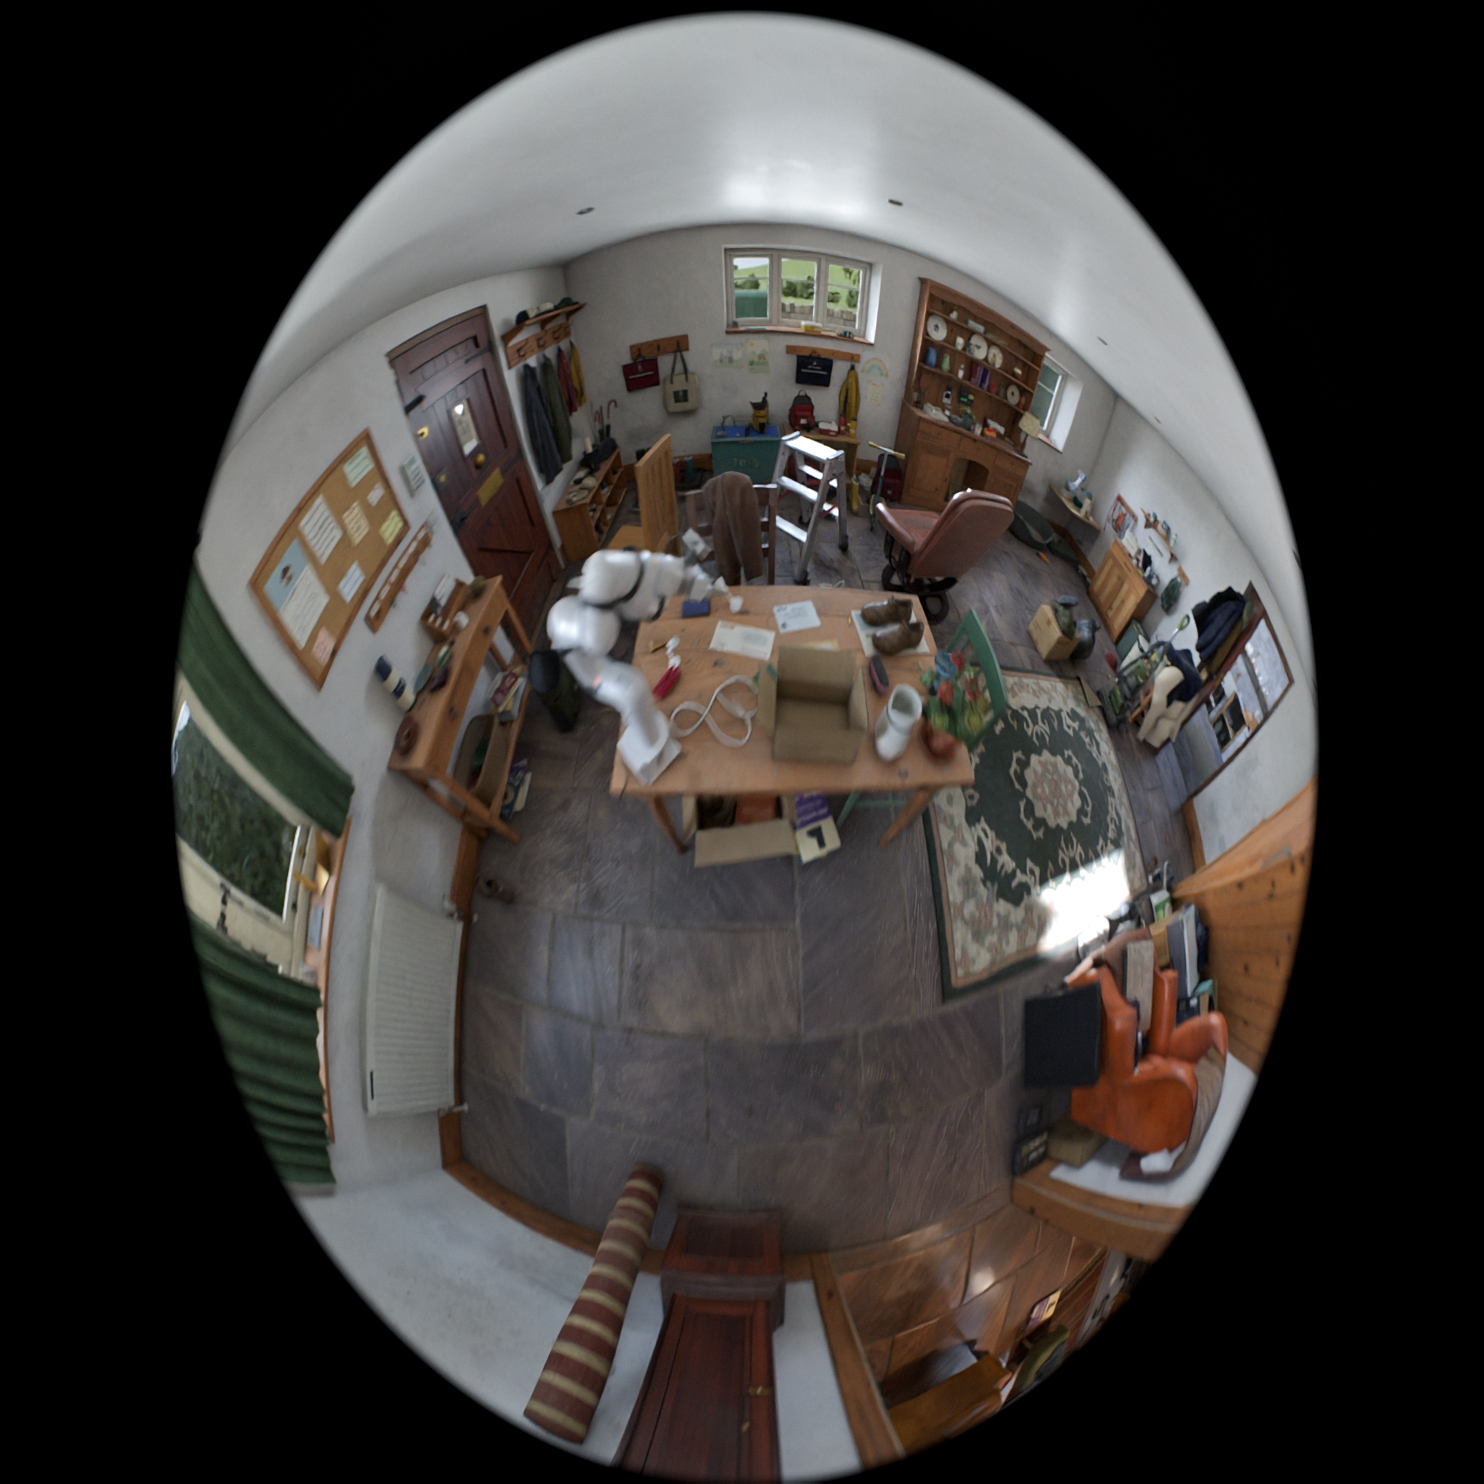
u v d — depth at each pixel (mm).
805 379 2522
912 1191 900
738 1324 367
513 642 2060
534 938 1456
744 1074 1231
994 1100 1029
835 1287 579
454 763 1467
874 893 1549
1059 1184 503
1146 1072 379
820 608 1265
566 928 1490
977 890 1496
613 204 665
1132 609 1975
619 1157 1031
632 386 2505
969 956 1362
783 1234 871
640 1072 1223
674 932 1500
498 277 878
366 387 406
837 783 970
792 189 721
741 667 1148
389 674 919
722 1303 455
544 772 1849
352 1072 415
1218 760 1607
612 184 470
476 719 1666
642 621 1261
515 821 1721
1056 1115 871
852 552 2642
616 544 2004
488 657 1759
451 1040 1035
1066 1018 912
